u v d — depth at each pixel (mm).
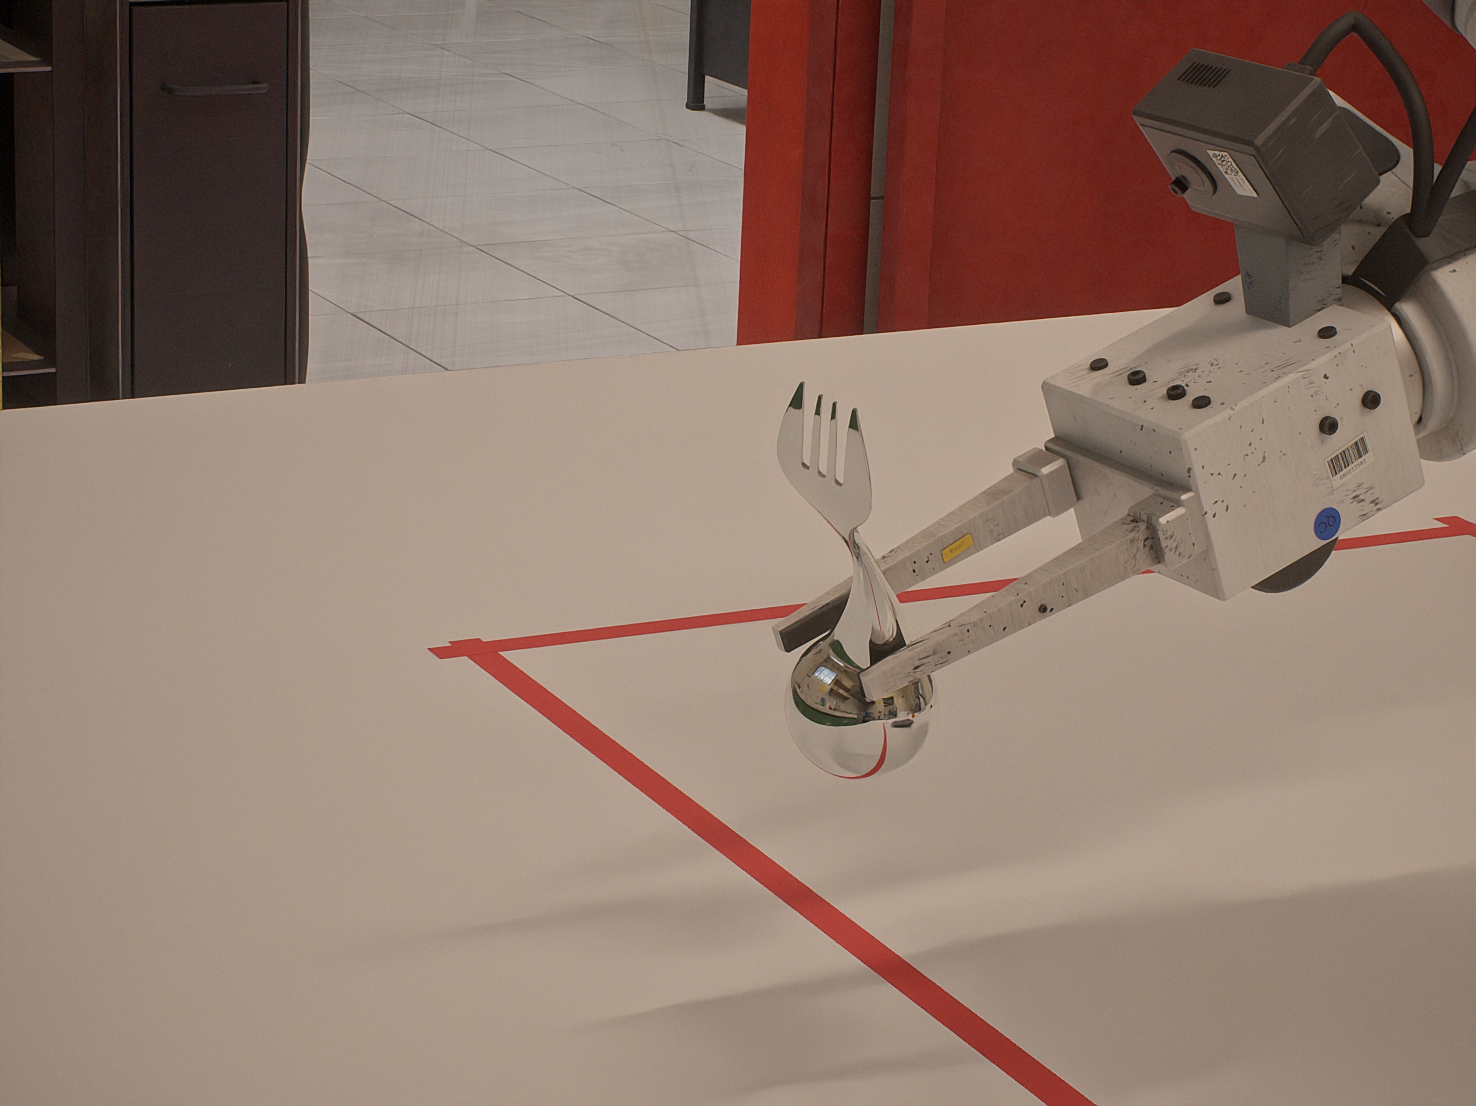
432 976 1176
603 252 5615
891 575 1183
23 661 1449
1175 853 1306
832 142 3029
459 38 7443
